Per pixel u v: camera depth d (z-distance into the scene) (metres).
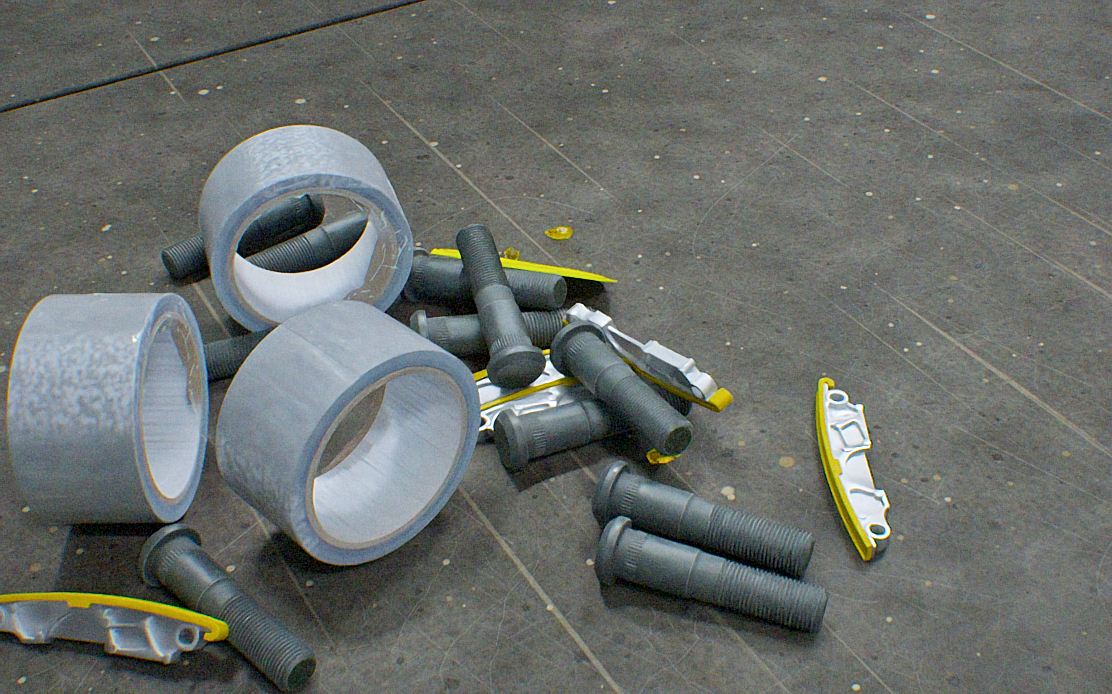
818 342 0.728
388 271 0.733
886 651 0.566
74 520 0.609
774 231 0.813
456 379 0.602
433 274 0.747
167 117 0.950
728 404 0.692
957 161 0.868
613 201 0.845
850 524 0.616
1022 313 0.742
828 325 0.740
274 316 0.731
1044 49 0.984
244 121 0.941
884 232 0.808
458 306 0.765
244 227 0.691
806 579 0.598
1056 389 0.692
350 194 0.698
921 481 0.644
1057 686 0.549
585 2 1.074
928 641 0.569
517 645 0.575
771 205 0.835
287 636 0.560
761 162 0.875
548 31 1.036
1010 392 0.691
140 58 1.024
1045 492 0.635
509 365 0.676
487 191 0.859
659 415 0.619
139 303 0.604
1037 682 0.551
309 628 0.586
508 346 0.682
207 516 0.642
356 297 0.736
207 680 0.567
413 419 0.640
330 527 0.603
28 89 0.990
